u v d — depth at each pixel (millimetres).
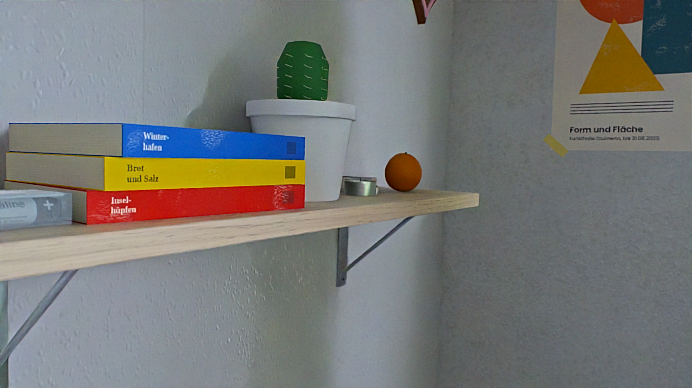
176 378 566
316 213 458
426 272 1040
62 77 449
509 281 1021
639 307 905
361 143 824
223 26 586
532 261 997
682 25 855
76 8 455
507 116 1010
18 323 433
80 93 462
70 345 470
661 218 882
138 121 510
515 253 1013
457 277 1077
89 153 346
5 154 417
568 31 946
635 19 889
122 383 514
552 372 985
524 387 1014
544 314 989
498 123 1020
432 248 1055
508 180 1014
